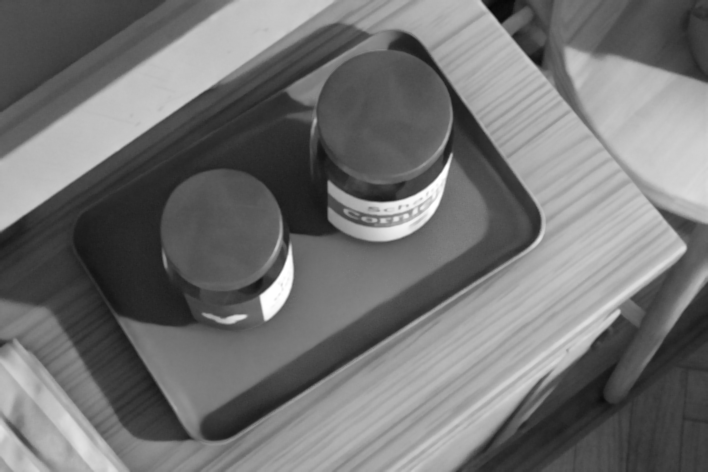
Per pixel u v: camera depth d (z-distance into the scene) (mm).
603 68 1147
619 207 889
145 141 897
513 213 885
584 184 893
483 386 860
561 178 894
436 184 801
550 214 888
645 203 890
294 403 856
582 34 1154
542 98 907
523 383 1033
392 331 861
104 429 851
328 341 864
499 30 918
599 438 1734
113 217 881
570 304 873
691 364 1758
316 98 903
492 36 917
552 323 870
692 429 1738
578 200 890
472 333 868
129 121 558
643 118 1137
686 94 1143
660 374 1755
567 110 905
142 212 883
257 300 795
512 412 1315
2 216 554
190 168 889
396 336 867
